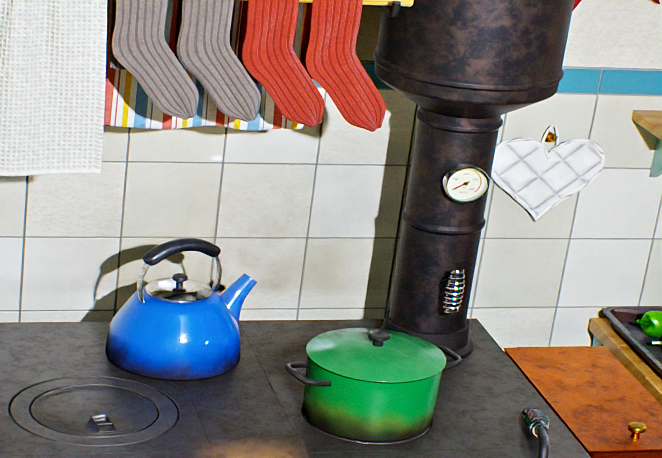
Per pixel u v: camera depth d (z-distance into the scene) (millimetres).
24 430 2538
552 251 3164
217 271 2807
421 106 2747
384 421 2582
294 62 2543
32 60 2457
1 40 2438
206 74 2526
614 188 3136
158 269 3010
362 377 2552
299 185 3000
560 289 3204
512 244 3140
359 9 2531
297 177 2992
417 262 2844
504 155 3045
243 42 2551
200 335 2729
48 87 2484
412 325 2886
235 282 2835
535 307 3211
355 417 2581
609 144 3096
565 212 3136
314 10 2517
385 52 2699
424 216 2811
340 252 3073
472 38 2604
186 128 2911
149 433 2565
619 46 3030
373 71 2940
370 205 3046
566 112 3051
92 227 2950
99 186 2921
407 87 2670
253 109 2568
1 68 2448
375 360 2586
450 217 2801
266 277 3062
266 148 2958
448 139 2750
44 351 2796
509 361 2919
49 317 3004
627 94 3066
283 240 3039
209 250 2760
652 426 2731
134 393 2684
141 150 2911
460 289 2802
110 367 2762
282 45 2526
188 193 2962
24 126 2485
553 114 3047
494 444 2628
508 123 3035
